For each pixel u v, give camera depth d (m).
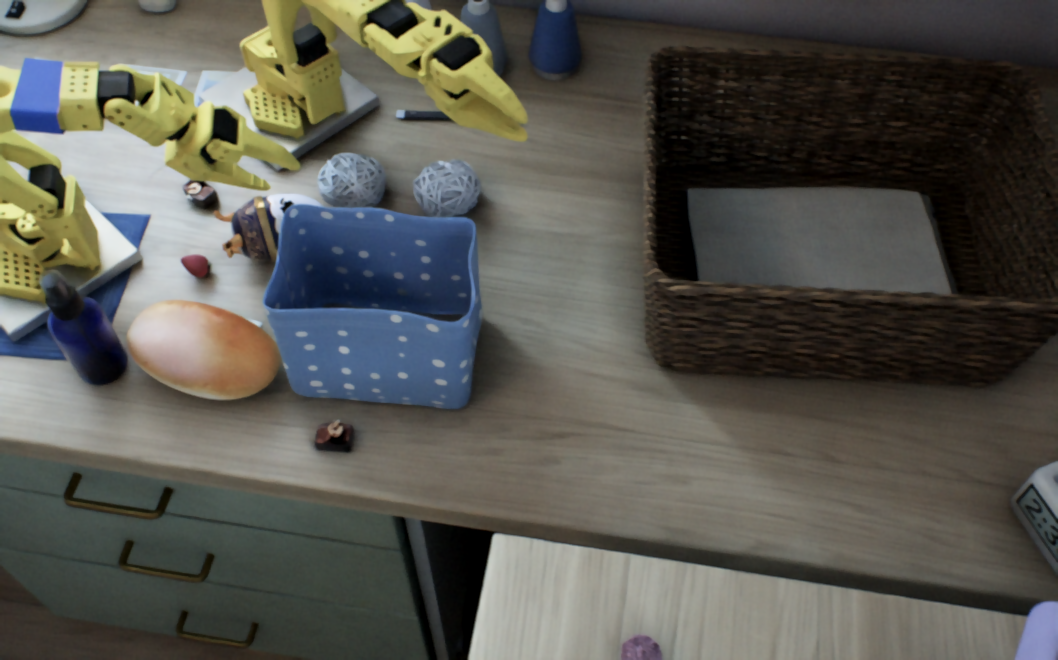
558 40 1.187
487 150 1.167
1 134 0.914
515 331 1.030
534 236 1.098
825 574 0.906
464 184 1.081
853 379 0.998
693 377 1.002
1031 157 0.989
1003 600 0.891
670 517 0.920
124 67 0.887
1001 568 0.897
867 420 0.978
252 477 0.939
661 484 0.938
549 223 1.108
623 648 0.728
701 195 1.096
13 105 0.847
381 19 0.887
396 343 0.903
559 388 0.994
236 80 1.202
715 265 1.044
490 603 0.762
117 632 1.613
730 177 1.137
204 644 1.604
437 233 0.942
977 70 1.028
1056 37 1.222
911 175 1.153
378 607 1.243
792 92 1.059
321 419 0.972
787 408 0.984
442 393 0.951
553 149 1.169
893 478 0.944
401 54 0.865
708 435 0.967
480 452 0.954
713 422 0.975
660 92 1.058
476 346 1.020
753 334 0.930
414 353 0.911
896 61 1.026
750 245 1.060
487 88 0.823
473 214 1.114
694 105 1.080
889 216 1.082
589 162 1.159
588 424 0.972
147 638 1.608
